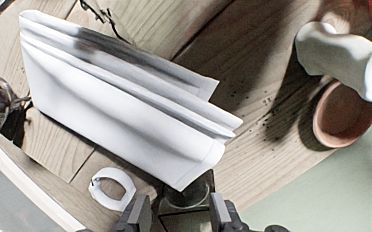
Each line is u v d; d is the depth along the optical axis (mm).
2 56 227
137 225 107
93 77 180
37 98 229
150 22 203
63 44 160
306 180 326
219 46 213
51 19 158
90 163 326
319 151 277
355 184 247
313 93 230
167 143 193
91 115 215
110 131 224
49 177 535
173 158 216
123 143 230
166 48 219
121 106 181
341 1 162
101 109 192
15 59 230
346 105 226
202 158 192
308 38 176
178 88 177
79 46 160
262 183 321
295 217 303
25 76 245
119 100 179
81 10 196
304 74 218
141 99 197
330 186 281
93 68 174
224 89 241
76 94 189
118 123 203
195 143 187
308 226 275
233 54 216
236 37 205
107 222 587
